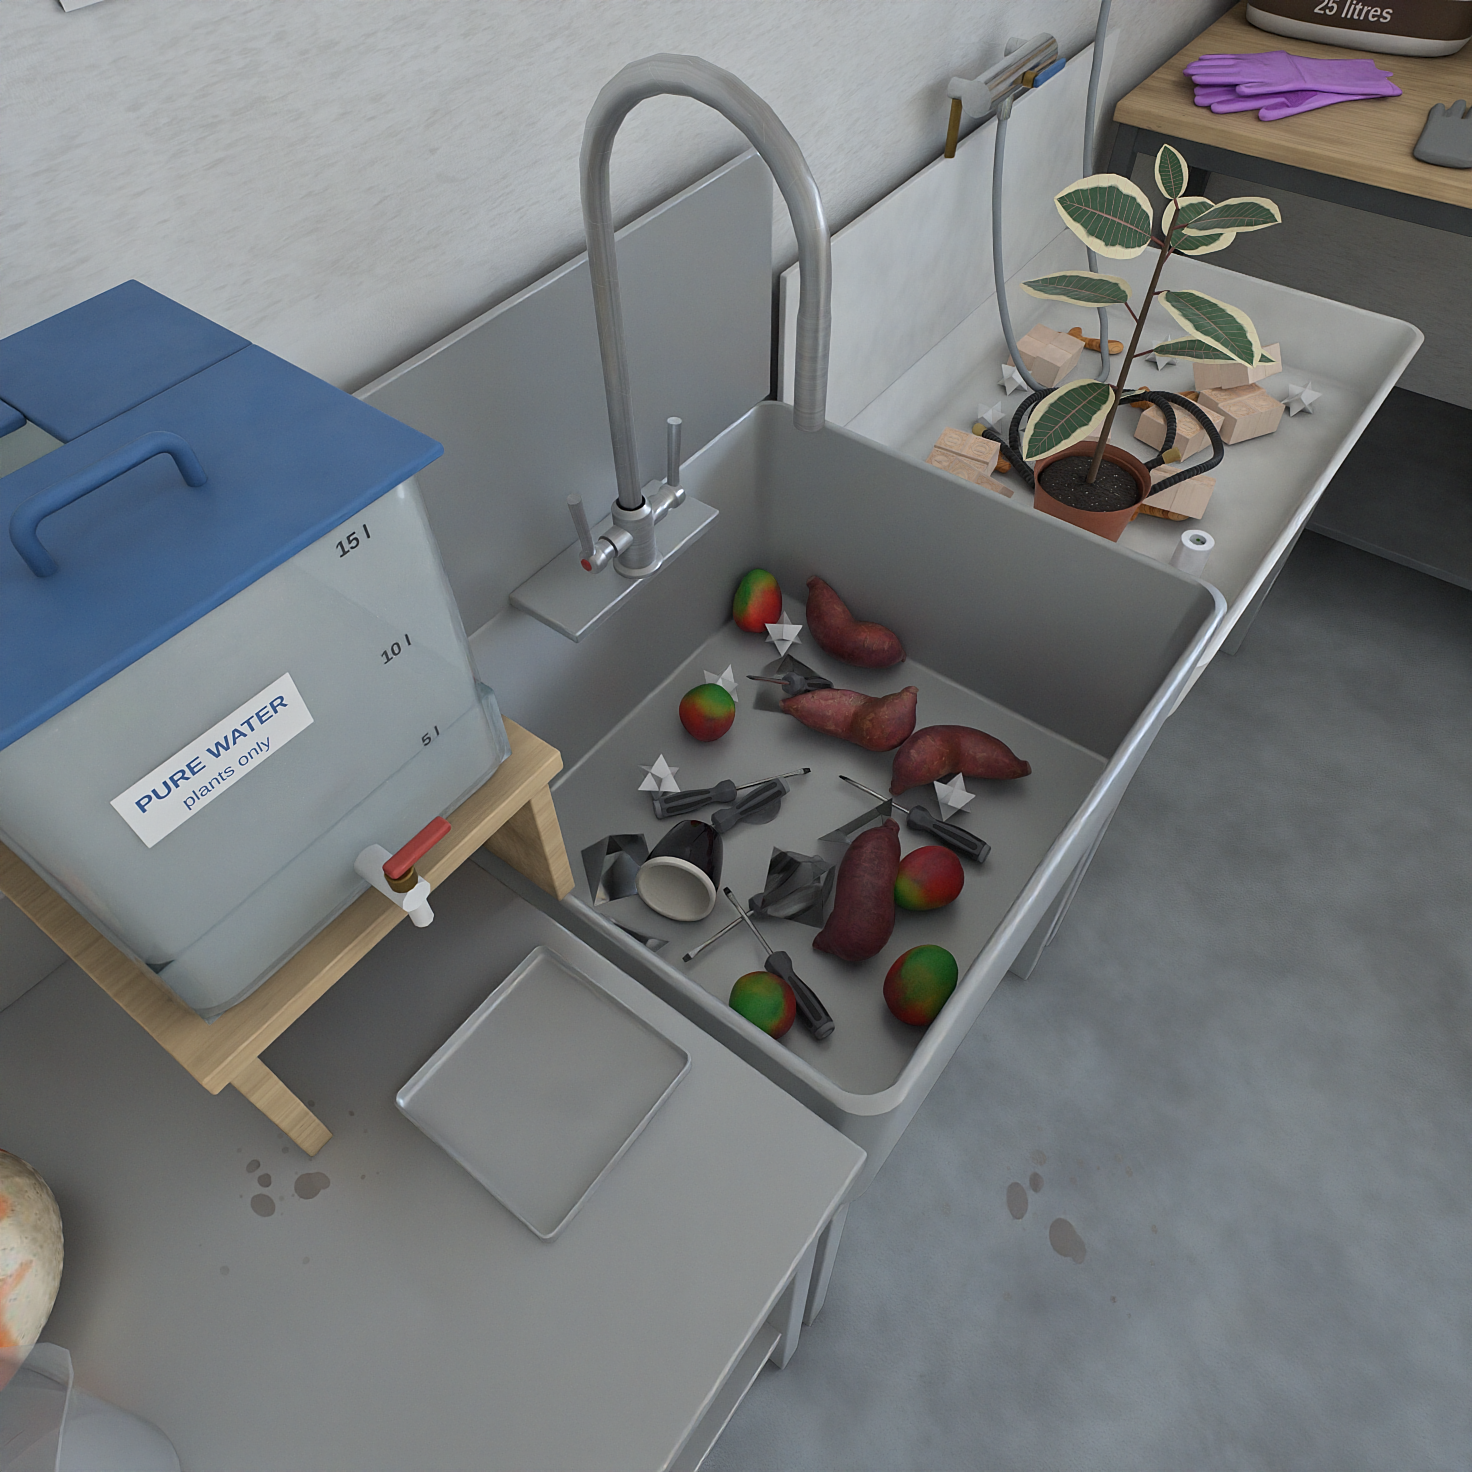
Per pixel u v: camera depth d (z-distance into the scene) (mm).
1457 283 2265
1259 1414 1425
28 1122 791
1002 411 1770
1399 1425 1417
